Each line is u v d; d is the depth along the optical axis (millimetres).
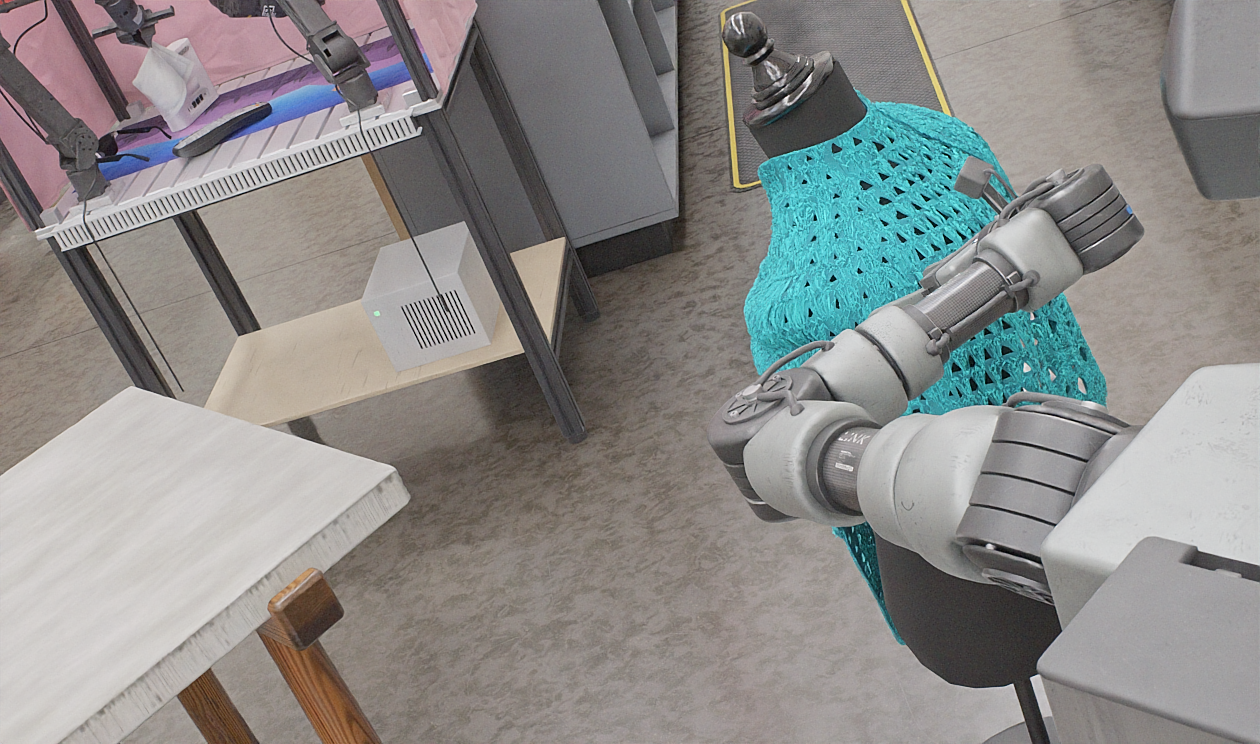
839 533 2006
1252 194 755
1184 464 799
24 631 2048
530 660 2891
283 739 2947
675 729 2610
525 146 3684
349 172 5451
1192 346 2994
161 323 4885
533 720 2750
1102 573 765
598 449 3412
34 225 3220
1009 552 921
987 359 1677
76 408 4563
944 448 973
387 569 3304
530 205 3996
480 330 3439
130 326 3383
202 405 4287
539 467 3433
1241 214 3315
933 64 4503
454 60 3186
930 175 1712
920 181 1696
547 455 3463
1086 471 892
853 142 1687
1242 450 793
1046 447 912
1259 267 3134
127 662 1902
